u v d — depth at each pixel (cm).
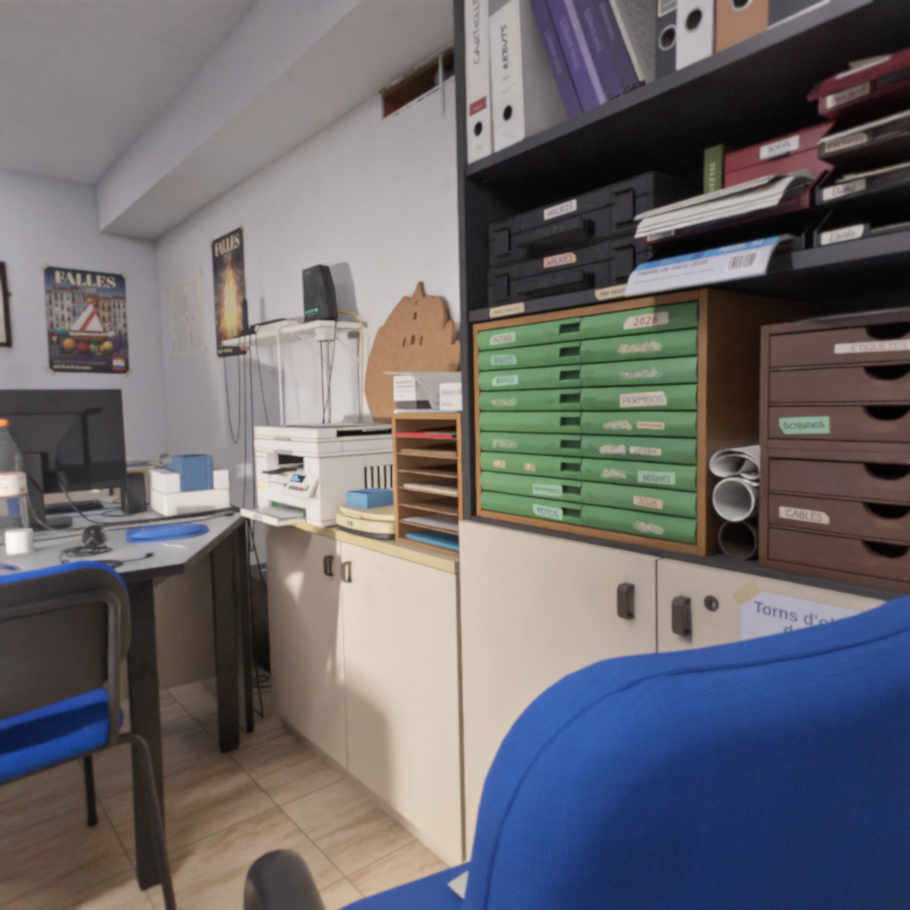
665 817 36.2
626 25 112.8
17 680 127.0
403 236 222.9
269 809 185.8
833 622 45.7
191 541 175.0
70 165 371.8
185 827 179.3
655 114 111.4
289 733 227.5
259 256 309.7
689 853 37.1
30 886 160.1
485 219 142.8
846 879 42.1
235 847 170.7
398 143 221.5
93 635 135.7
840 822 40.5
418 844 169.7
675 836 36.6
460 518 147.9
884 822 42.6
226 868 163.3
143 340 423.3
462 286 141.2
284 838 173.5
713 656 39.6
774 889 39.7
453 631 148.4
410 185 218.1
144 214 368.7
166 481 211.5
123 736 146.4
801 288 107.0
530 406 130.0
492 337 136.2
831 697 38.9
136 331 420.7
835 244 86.7
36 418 197.7
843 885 42.1
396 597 165.2
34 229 386.1
